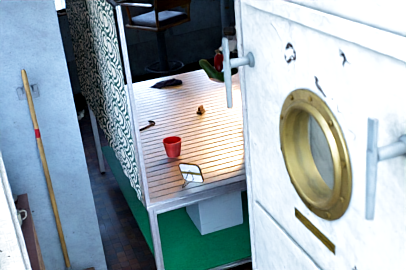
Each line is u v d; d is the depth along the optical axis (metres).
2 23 2.719
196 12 6.687
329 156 1.785
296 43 1.320
